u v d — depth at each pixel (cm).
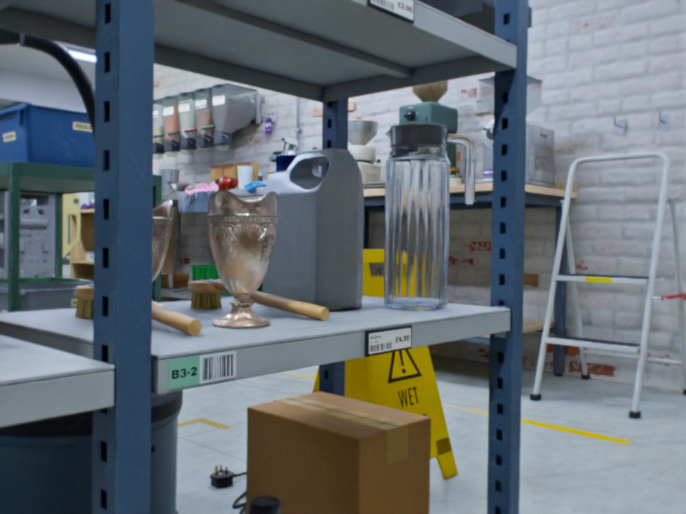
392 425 98.7
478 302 342.5
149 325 53.5
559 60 313.0
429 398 173.6
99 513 53.4
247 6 80.7
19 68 681.0
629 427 222.3
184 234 516.5
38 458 100.6
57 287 238.7
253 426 107.9
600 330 300.7
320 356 68.1
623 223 294.2
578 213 307.0
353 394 185.6
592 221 303.6
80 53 609.7
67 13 84.1
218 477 162.8
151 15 53.0
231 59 104.6
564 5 311.5
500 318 95.0
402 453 99.1
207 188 407.0
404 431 99.3
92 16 85.1
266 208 71.6
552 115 315.9
